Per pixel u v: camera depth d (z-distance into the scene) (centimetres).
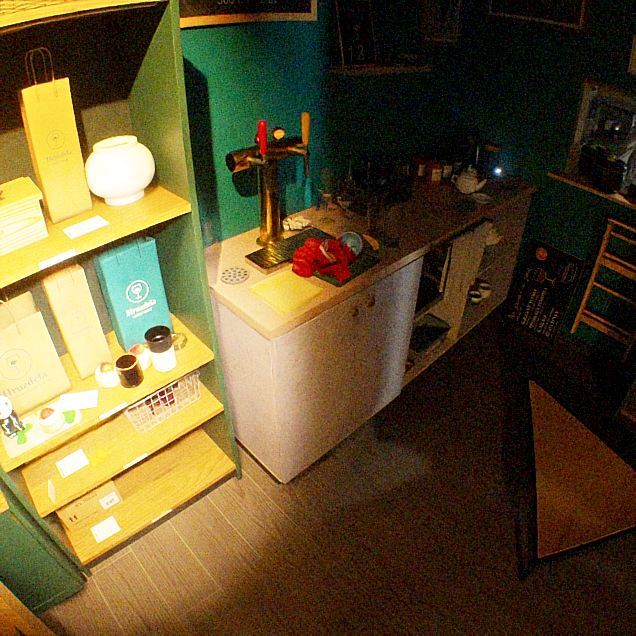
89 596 139.4
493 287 283.3
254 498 180.1
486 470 188.2
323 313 140.6
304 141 145.0
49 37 94.2
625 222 200.6
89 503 150.3
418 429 209.4
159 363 132.8
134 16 97.2
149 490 168.2
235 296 140.4
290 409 152.1
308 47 155.0
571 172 217.7
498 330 269.7
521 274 260.8
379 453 198.8
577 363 243.0
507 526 164.6
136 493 166.6
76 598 137.9
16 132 100.6
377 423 213.1
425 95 216.2
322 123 178.3
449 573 150.4
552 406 190.9
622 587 133.9
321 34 155.8
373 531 167.2
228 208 165.9
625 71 166.9
